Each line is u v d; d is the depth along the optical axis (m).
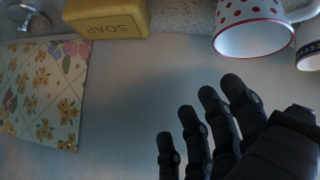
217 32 0.101
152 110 0.187
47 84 0.198
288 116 0.051
